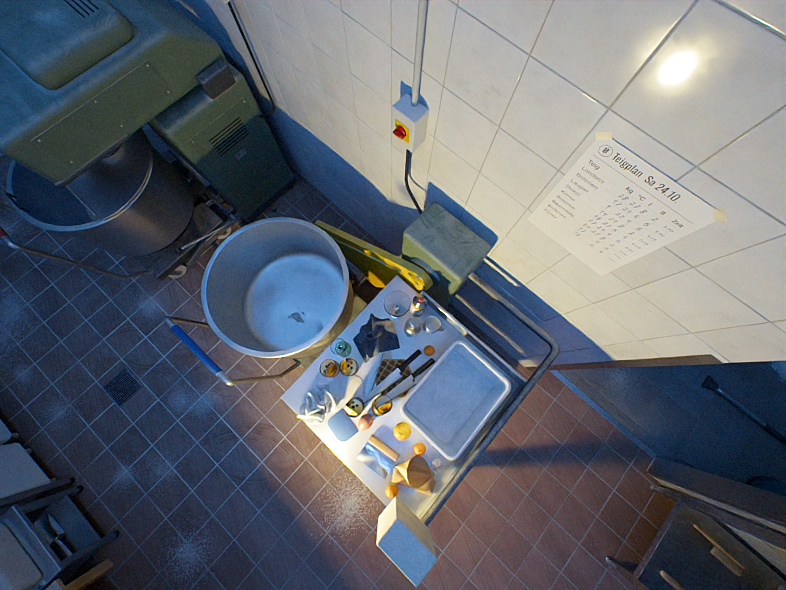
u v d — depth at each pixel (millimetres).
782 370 2362
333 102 1427
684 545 1864
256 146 2066
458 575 2021
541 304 1472
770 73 484
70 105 1301
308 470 2150
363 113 1323
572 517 2110
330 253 1877
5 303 2387
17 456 1992
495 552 2054
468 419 1434
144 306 2399
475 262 1294
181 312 2391
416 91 980
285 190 2575
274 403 2248
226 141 1878
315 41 1192
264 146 2115
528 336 1858
